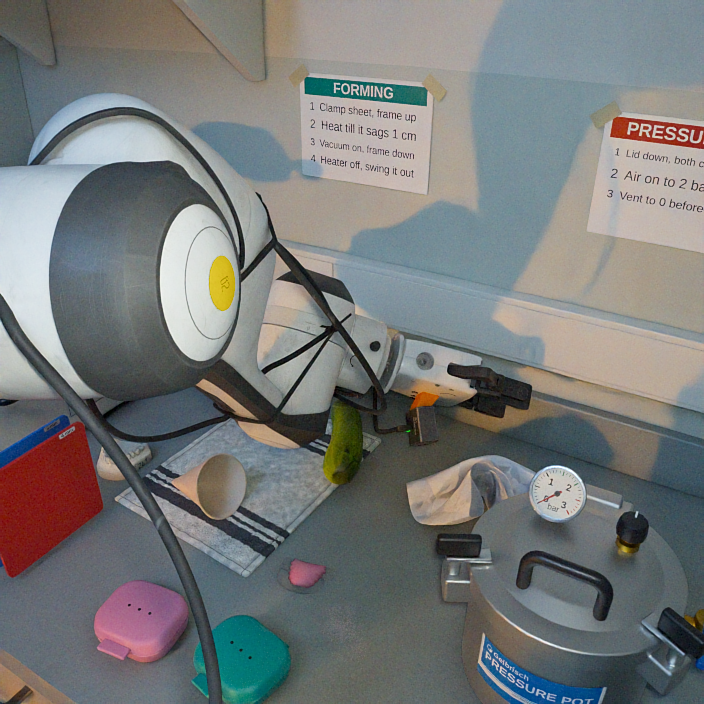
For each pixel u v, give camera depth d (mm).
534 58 702
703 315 728
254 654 579
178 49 933
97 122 344
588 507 593
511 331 825
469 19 718
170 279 257
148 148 347
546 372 859
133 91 1010
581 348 787
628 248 739
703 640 444
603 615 480
